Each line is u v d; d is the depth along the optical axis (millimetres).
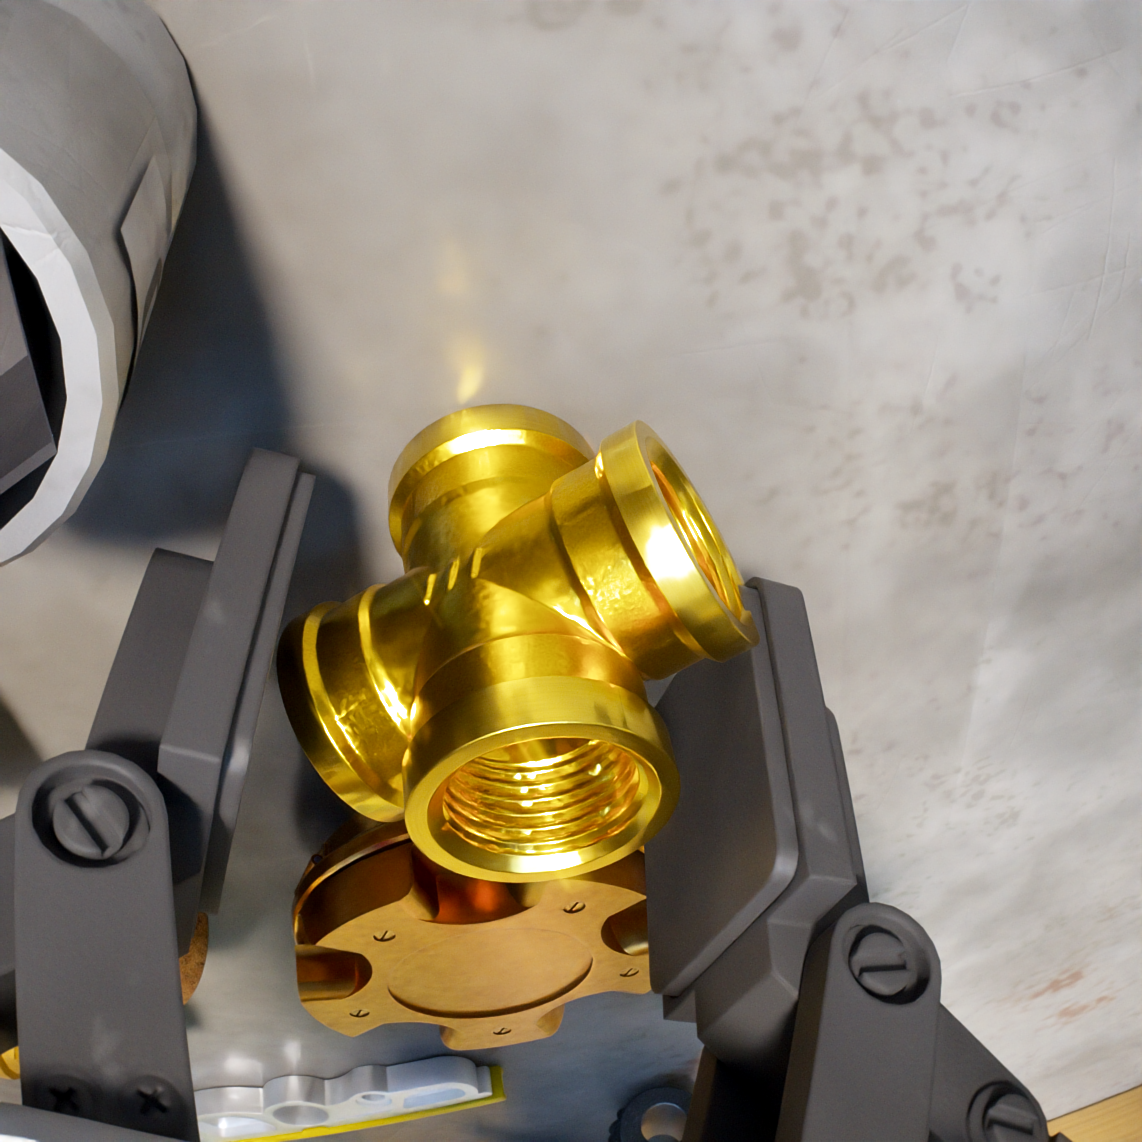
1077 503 155
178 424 126
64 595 141
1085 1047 348
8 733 158
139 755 91
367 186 109
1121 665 185
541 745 122
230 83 99
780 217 118
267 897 196
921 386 137
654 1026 259
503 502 120
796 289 125
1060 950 273
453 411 130
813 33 103
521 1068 268
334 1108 254
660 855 124
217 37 96
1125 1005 324
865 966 94
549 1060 266
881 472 146
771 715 109
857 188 117
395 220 112
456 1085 250
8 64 65
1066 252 125
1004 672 180
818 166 114
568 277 120
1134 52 106
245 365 122
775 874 97
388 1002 180
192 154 100
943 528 155
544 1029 198
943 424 141
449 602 112
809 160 114
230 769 87
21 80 65
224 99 100
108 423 74
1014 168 116
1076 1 101
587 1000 243
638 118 109
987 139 113
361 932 161
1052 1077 367
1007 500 152
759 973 98
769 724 108
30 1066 64
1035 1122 91
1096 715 194
